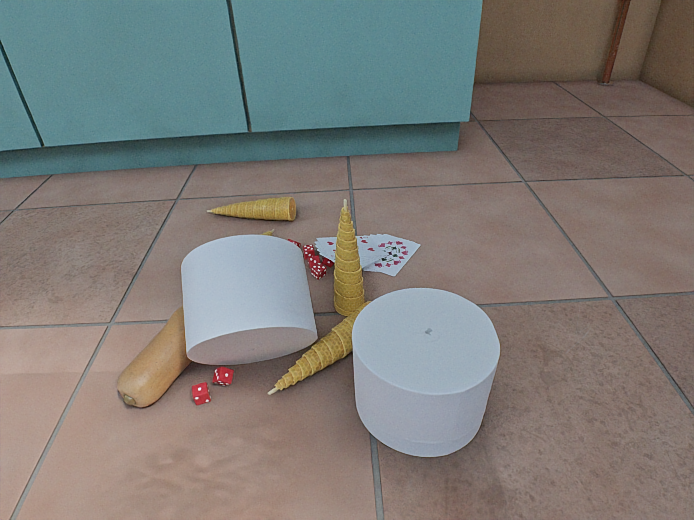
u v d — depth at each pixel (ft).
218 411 1.513
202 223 2.508
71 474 1.340
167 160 3.135
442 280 2.018
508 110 3.786
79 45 2.482
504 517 1.193
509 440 1.378
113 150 3.076
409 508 1.228
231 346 1.425
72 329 1.863
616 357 1.615
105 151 3.078
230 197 2.738
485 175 2.826
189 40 2.494
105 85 2.624
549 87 4.287
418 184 2.764
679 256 2.076
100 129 2.786
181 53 2.534
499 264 2.092
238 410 1.514
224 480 1.316
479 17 2.461
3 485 1.311
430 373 1.213
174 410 1.522
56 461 1.376
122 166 3.150
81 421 1.502
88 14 2.388
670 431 1.362
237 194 2.765
